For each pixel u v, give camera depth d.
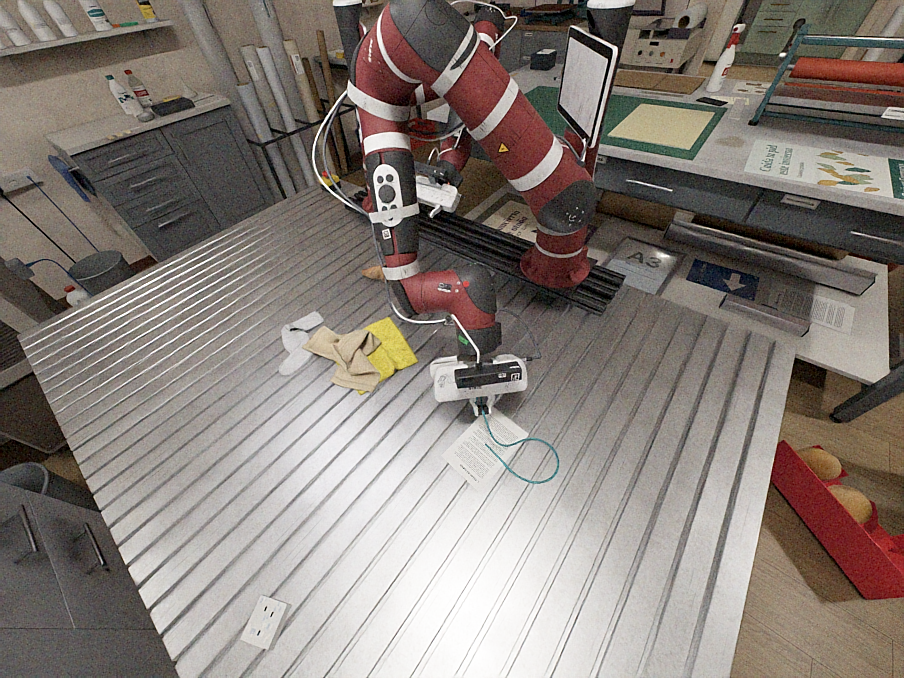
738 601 0.559
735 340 0.899
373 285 1.146
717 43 4.871
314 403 0.861
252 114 2.345
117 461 0.794
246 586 0.628
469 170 3.273
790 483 1.231
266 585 0.617
